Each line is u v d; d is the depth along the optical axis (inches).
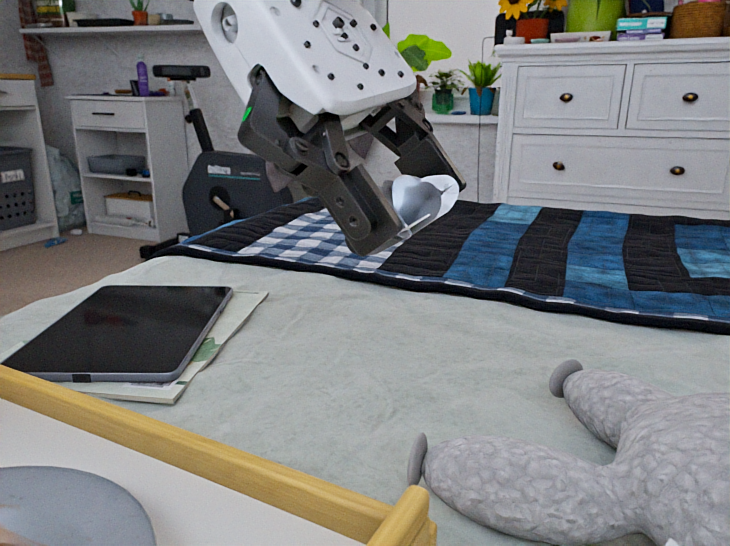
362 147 108.74
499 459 14.16
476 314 28.79
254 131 10.76
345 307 29.12
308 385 21.78
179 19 116.75
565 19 96.49
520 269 34.27
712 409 13.92
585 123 79.96
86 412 16.48
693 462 12.54
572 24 87.38
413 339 25.66
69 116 143.83
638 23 77.28
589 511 13.31
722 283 32.06
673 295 30.14
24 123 124.85
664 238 41.26
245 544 12.66
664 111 76.11
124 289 30.00
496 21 93.52
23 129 125.44
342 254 37.04
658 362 23.84
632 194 80.12
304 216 46.51
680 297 29.78
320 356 23.98
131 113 120.86
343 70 11.96
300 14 11.86
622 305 28.80
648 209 79.88
